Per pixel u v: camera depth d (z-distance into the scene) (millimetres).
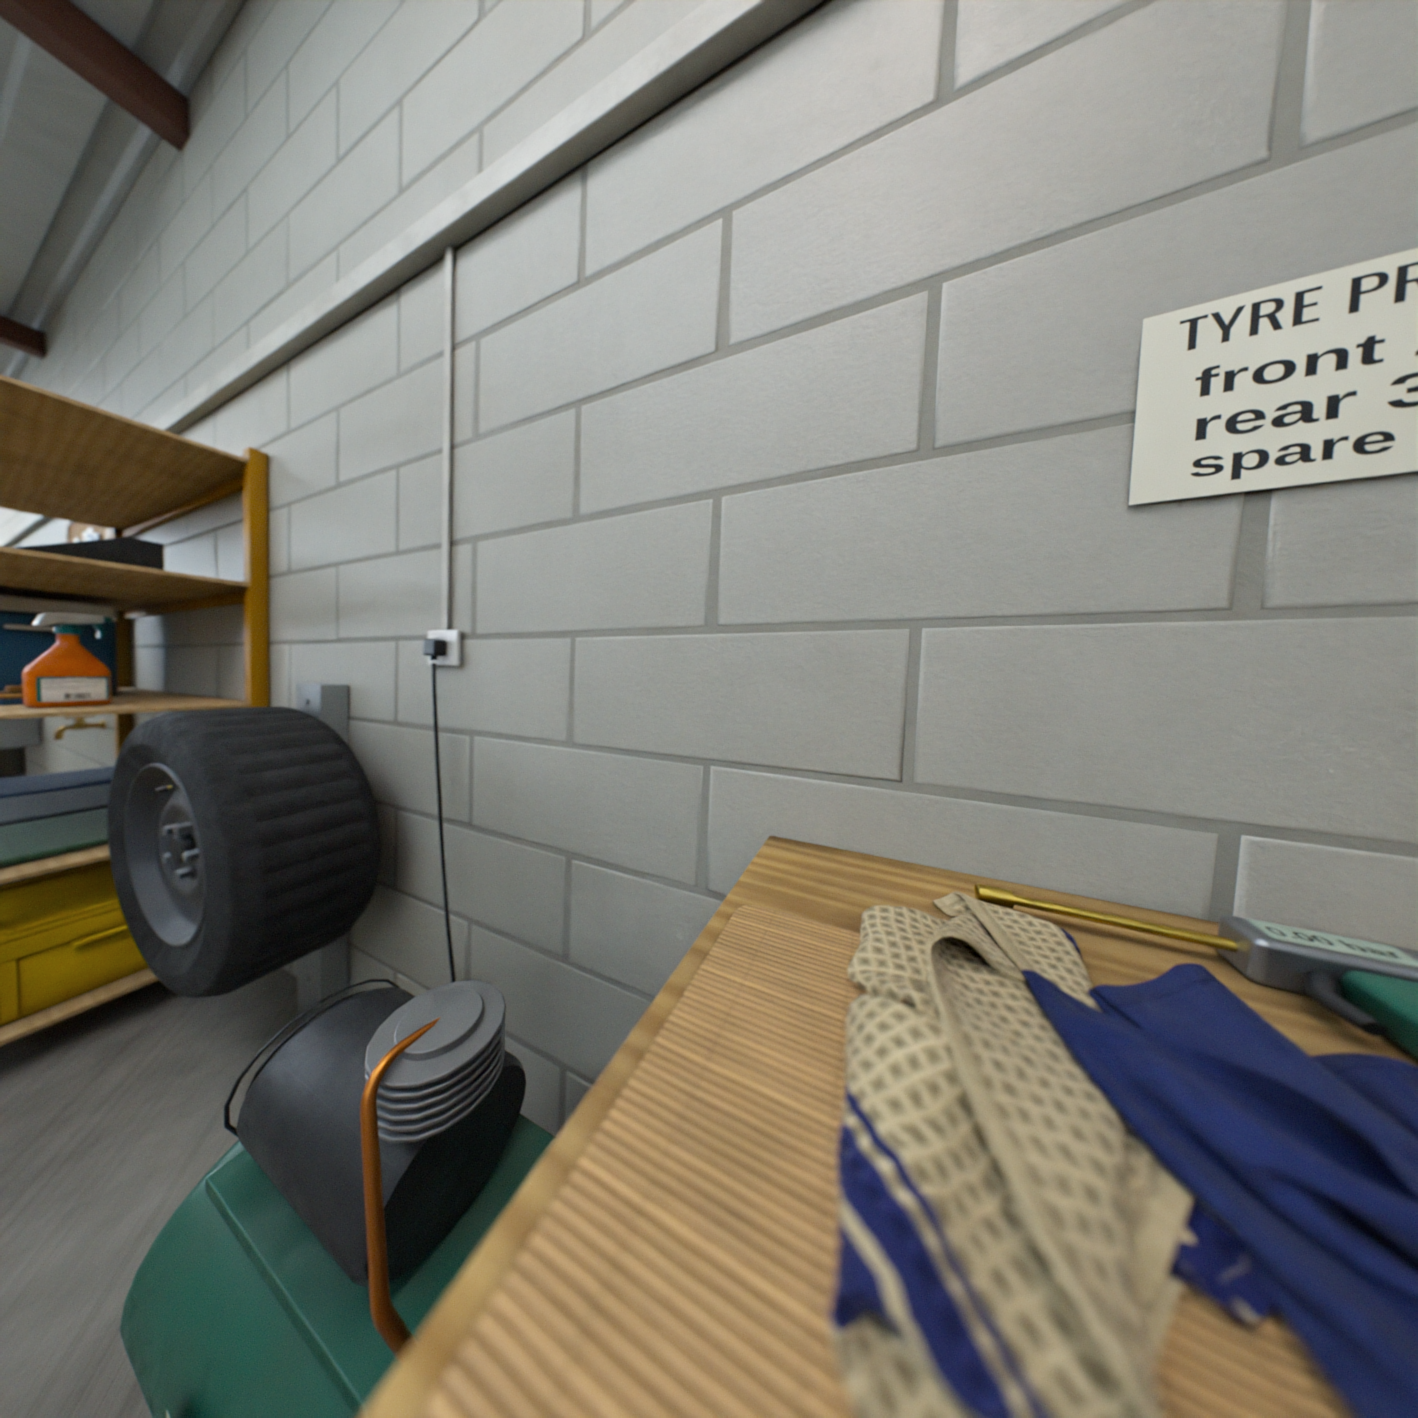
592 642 591
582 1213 140
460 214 650
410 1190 325
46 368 2081
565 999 629
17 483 1132
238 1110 716
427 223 686
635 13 539
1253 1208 131
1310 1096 158
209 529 1201
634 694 561
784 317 463
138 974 906
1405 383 278
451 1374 107
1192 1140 150
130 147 1338
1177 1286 123
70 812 1038
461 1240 355
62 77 1171
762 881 371
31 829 915
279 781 628
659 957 552
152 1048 827
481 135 672
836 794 448
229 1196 381
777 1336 114
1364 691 291
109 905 871
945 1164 141
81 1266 528
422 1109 326
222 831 564
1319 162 295
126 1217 575
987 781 389
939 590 403
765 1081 186
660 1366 109
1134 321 338
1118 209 342
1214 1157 146
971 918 293
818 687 455
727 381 494
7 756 2497
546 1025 648
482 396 681
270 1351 320
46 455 974
